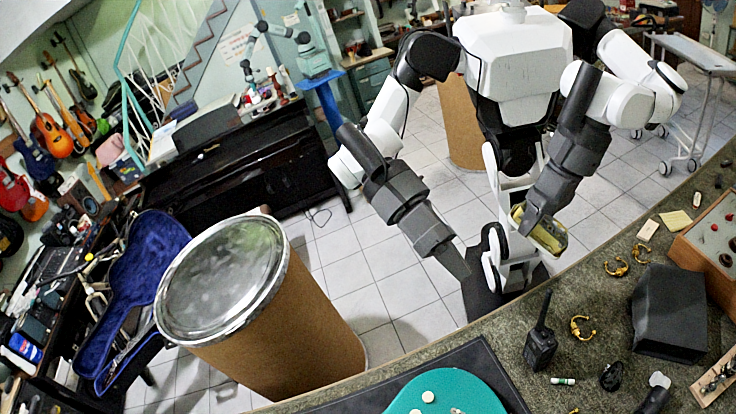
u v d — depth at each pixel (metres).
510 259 1.127
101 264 2.063
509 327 0.696
